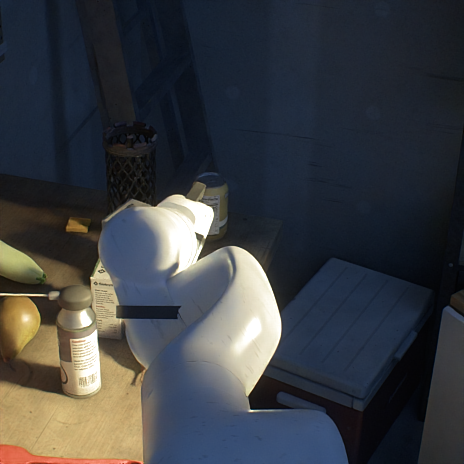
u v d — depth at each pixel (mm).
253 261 965
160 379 806
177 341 848
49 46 2419
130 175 1874
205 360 817
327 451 721
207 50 2975
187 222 1072
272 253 1937
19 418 1515
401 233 3103
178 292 960
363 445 2596
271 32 2893
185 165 2815
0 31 2119
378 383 2540
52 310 1738
